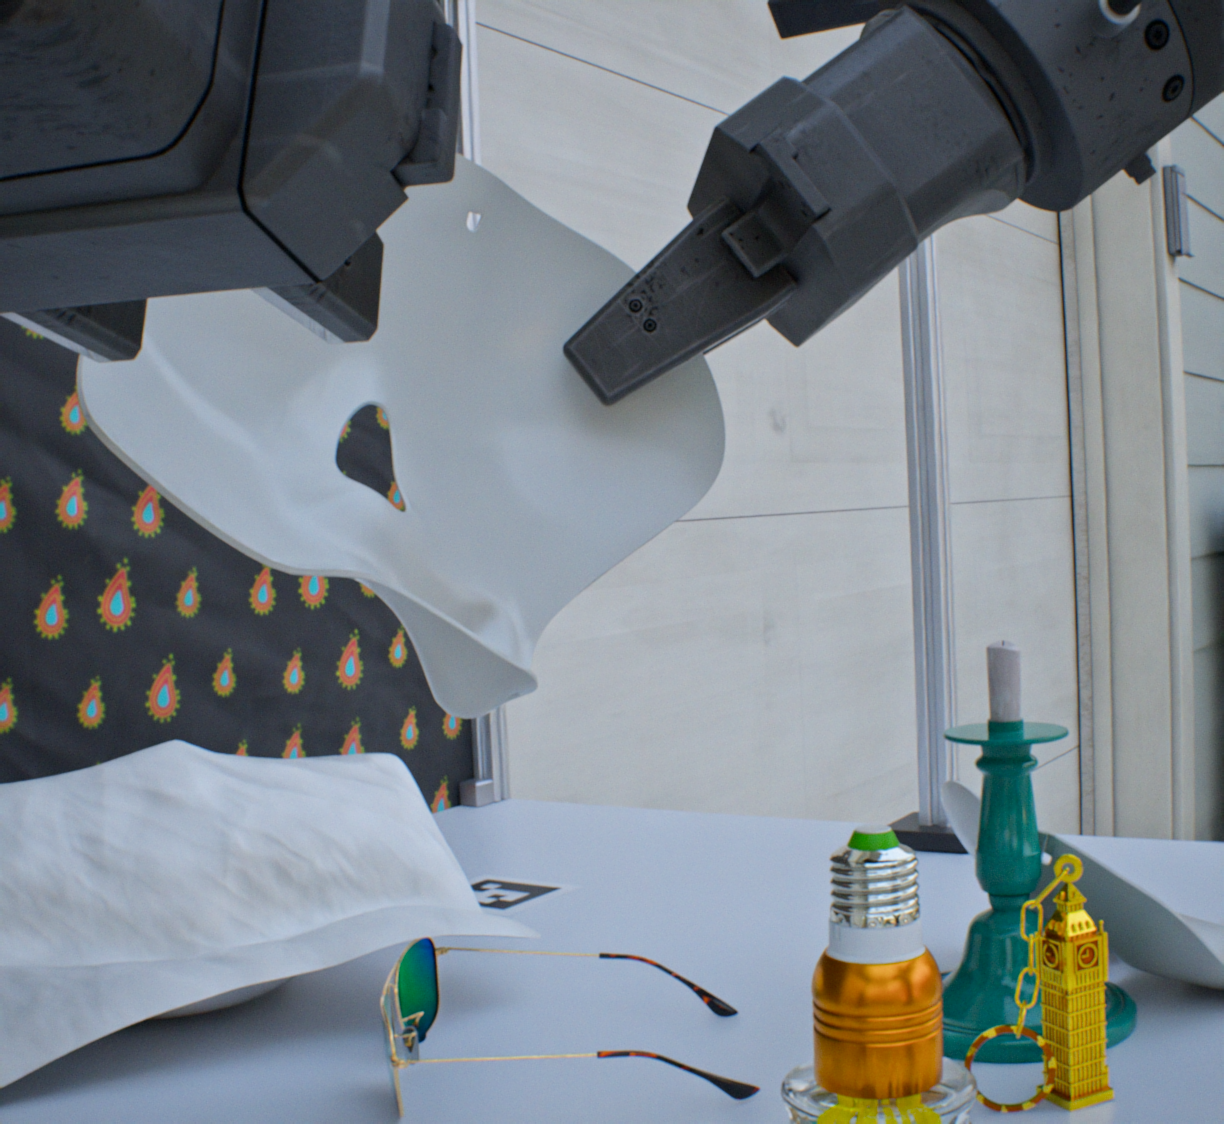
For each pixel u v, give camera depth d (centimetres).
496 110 141.5
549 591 41.1
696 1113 55.2
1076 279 283.5
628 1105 56.3
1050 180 44.0
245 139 19.1
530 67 146.3
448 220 40.9
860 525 206.8
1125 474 282.2
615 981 71.7
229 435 36.5
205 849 67.8
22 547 84.5
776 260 41.6
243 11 19.2
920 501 95.8
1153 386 278.4
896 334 217.1
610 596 156.3
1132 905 61.1
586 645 152.0
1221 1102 52.6
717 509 174.9
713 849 98.6
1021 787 61.8
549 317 43.0
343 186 20.0
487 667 36.5
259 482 36.3
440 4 115.9
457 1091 58.3
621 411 43.5
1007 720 62.0
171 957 66.3
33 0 15.5
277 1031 66.0
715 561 174.3
